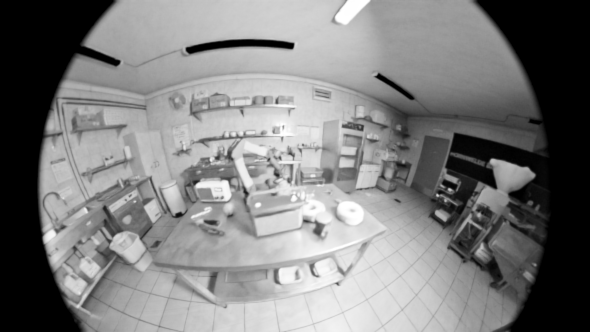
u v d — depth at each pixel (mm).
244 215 679
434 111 1808
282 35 843
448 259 836
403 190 3165
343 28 649
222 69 1421
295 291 766
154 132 1451
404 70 1005
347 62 1297
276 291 759
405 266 1002
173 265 309
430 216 1821
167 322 374
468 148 1310
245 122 2186
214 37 670
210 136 2093
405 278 864
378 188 3266
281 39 907
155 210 1475
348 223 622
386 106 2677
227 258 405
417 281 778
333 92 2300
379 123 2598
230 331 519
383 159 2895
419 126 2703
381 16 361
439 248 1058
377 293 810
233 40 776
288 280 853
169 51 565
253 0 339
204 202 772
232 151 562
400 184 3672
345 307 751
